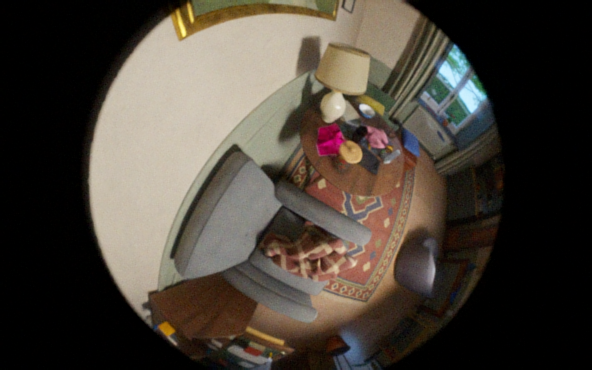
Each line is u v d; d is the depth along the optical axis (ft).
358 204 4.274
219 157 1.391
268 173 3.418
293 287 2.182
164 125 0.557
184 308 0.664
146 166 0.515
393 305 2.590
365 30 2.049
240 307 1.663
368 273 3.394
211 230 1.156
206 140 1.112
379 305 2.749
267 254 2.187
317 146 2.194
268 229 2.619
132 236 0.355
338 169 2.071
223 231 1.321
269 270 2.255
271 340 1.000
